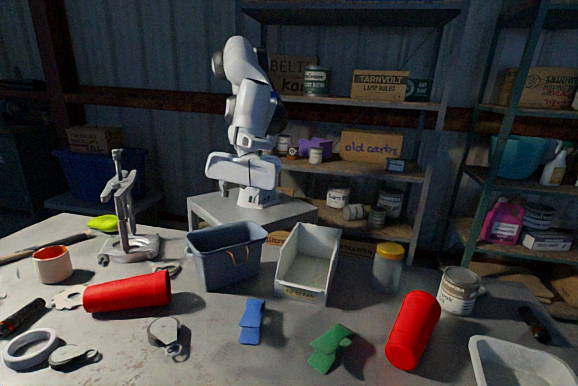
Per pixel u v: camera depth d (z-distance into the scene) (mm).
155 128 2907
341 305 809
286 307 791
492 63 2168
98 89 2857
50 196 3038
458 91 2245
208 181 2943
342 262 1007
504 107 1659
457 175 2223
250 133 777
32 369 591
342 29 2267
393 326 685
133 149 2596
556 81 1724
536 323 733
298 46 2370
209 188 2967
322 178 2692
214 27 2456
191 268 934
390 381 605
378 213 2005
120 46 2675
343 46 2303
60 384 565
